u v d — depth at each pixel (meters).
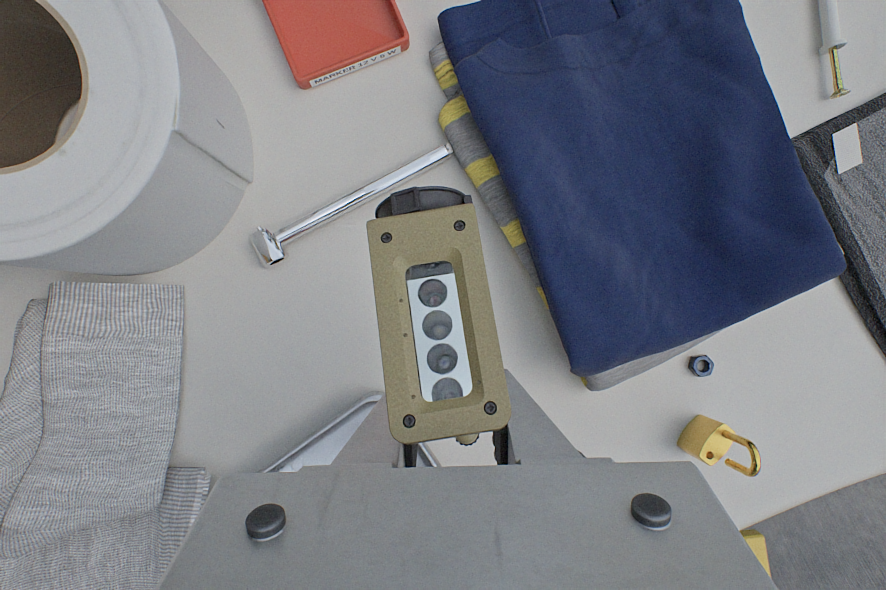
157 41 0.241
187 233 0.307
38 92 0.316
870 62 0.364
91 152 0.238
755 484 0.353
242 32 0.348
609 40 0.342
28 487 0.296
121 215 0.242
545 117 0.321
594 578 0.077
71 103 0.338
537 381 0.349
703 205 0.326
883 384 0.358
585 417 0.349
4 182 0.236
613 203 0.329
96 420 0.315
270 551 0.083
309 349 0.344
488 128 0.314
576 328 0.305
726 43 0.326
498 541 0.084
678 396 0.352
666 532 0.084
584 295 0.310
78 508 0.298
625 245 0.328
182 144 0.254
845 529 1.110
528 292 0.351
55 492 0.296
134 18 0.241
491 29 0.343
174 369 0.329
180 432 0.339
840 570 1.107
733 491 0.352
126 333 0.318
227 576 0.079
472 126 0.335
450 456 0.345
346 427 0.340
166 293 0.333
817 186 0.352
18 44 0.287
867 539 1.111
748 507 0.352
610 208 0.328
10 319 0.337
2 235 0.236
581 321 0.306
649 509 0.086
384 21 0.349
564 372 0.350
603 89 0.335
